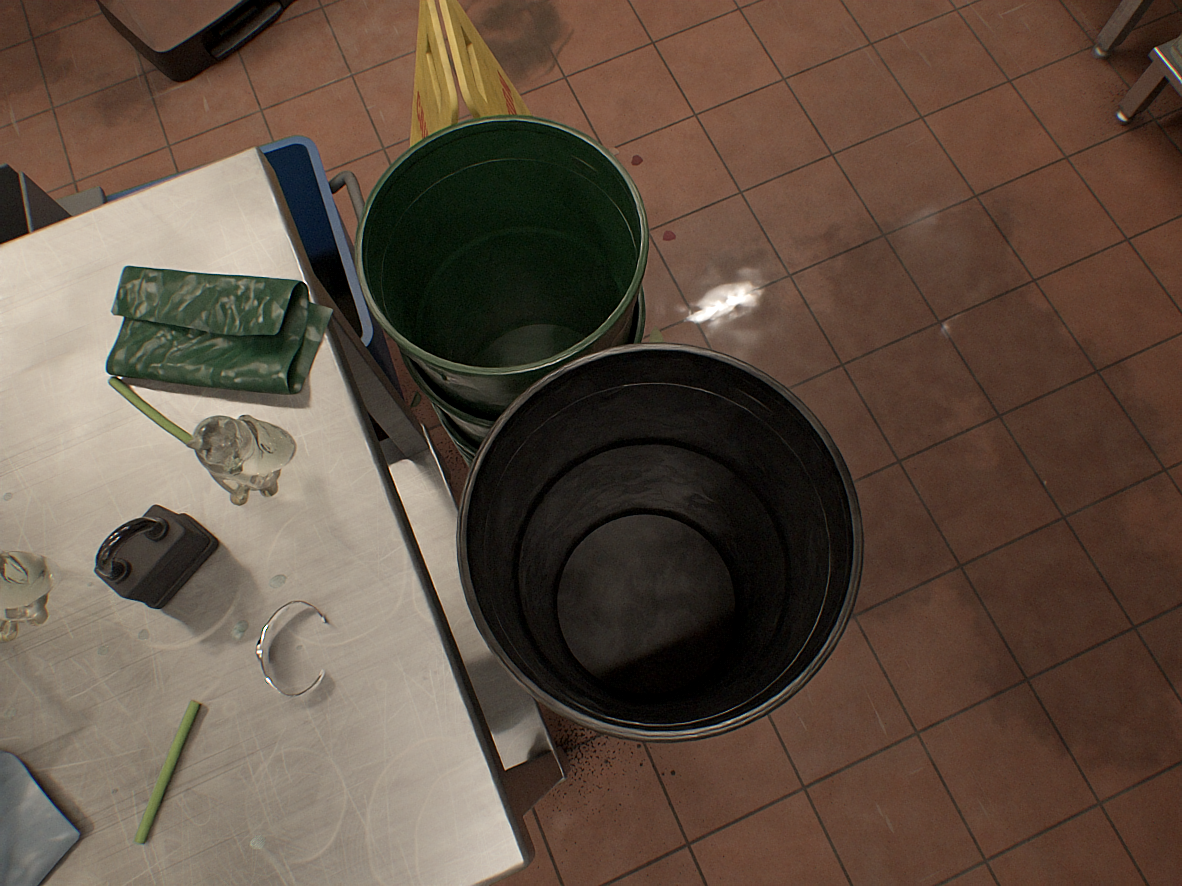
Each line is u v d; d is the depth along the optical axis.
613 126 1.734
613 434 0.695
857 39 1.774
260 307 0.649
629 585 0.871
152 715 0.581
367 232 0.744
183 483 0.631
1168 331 1.549
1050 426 1.504
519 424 0.577
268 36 1.842
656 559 0.878
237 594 0.604
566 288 1.005
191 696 0.584
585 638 0.857
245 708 0.580
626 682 0.843
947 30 1.772
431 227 0.847
